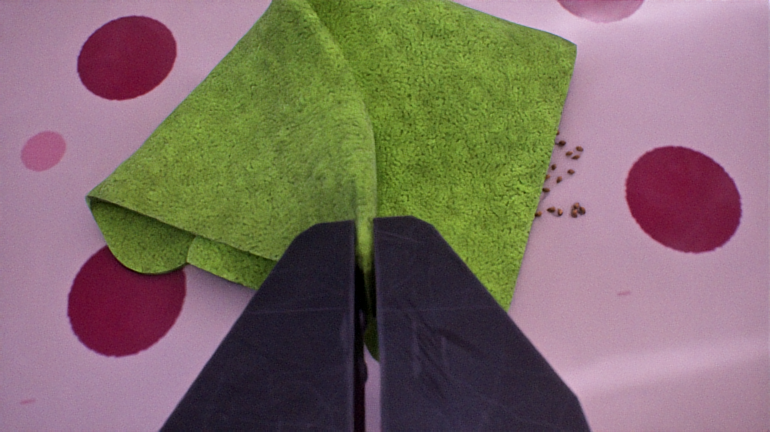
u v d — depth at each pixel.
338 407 0.091
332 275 0.119
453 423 0.088
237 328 0.109
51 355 0.175
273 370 0.099
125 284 0.183
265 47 0.183
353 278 0.118
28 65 0.215
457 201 0.187
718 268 0.180
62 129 0.205
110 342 0.176
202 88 0.193
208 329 0.177
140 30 0.220
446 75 0.186
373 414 0.166
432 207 0.186
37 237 0.189
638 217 0.187
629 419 0.164
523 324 0.175
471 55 0.188
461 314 0.107
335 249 0.127
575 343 0.173
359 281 0.136
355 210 0.140
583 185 0.192
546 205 0.189
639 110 0.202
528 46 0.192
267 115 0.179
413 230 0.131
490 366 0.097
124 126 0.204
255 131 0.180
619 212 0.188
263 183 0.172
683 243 0.183
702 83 0.206
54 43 0.219
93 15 0.223
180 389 0.170
